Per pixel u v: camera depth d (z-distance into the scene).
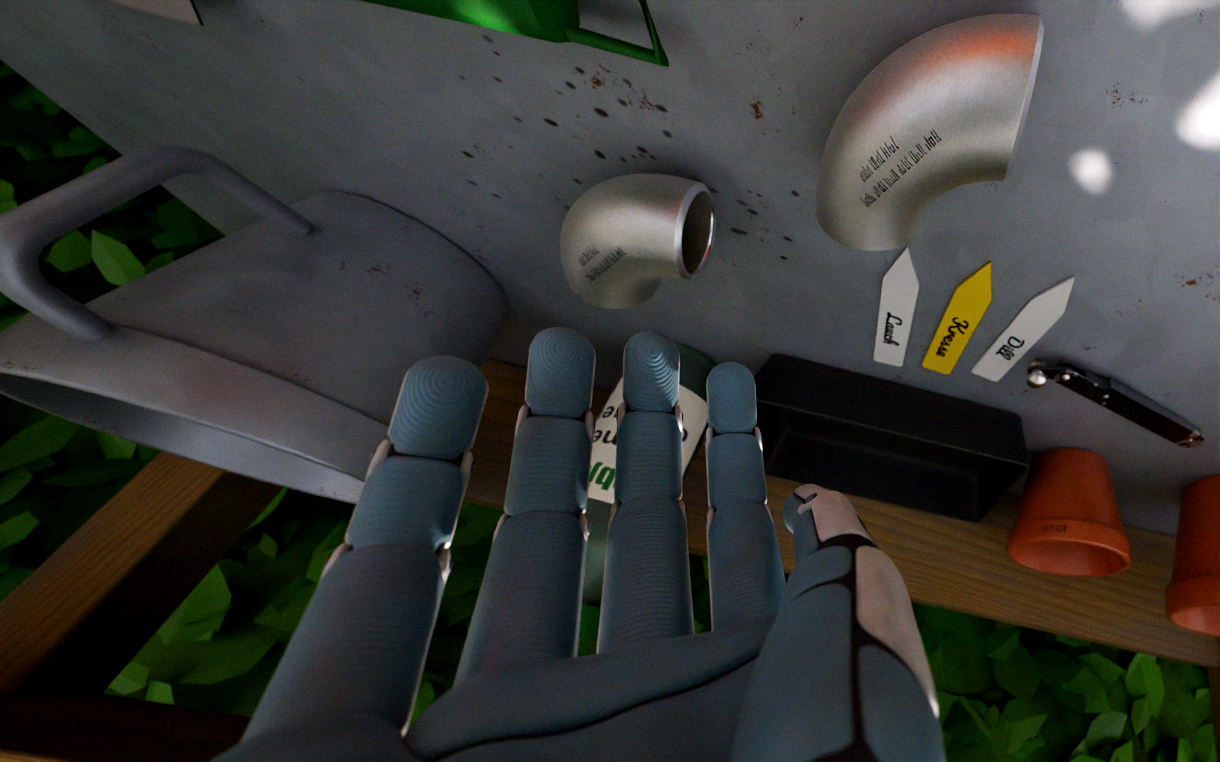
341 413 0.253
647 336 0.131
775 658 0.061
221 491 0.350
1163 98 0.182
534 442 0.110
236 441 0.311
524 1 0.166
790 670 0.057
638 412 0.129
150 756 0.230
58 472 0.476
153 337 0.216
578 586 0.099
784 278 0.296
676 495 0.128
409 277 0.294
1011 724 0.549
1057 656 0.606
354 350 0.266
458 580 0.488
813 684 0.053
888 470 0.472
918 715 0.054
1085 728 0.596
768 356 0.371
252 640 0.438
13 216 0.184
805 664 0.056
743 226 0.267
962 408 0.369
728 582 0.108
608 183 0.229
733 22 0.184
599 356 0.414
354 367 0.264
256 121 0.261
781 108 0.209
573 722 0.066
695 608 0.554
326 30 0.213
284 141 0.270
